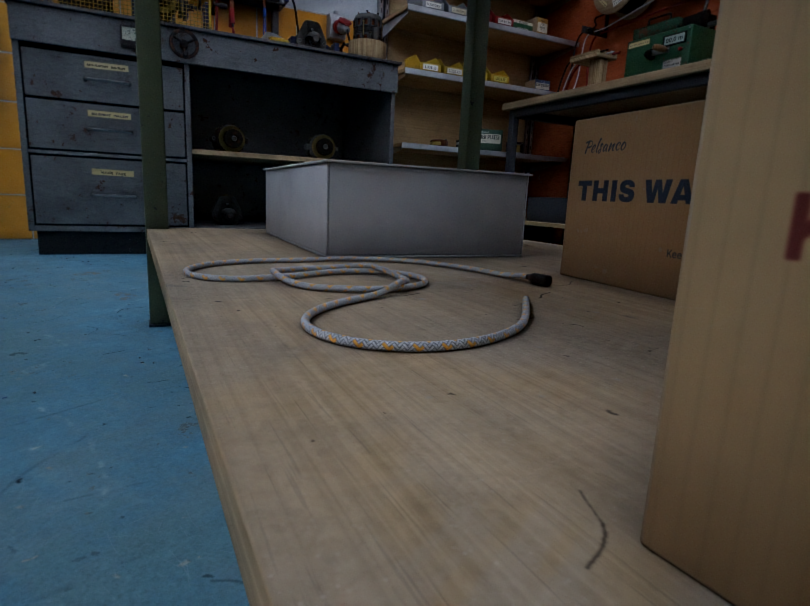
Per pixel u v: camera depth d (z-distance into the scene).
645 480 0.158
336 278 0.509
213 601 0.352
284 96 2.803
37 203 1.899
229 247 0.737
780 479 0.100
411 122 3.173
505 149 3.508
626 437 0.187
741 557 0.107
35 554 0.389
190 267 0.507
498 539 0.128
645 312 0.411
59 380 0.731
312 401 0.207
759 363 0.102
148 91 0.947
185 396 0.695
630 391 0.234
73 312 1.114
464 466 0.162
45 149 1.991
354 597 0.107
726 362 0.107
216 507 0.456
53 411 0.632
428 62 2.918
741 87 0.102
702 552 0.114
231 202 2.389
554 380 0.244
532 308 0.407
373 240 0.680
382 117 2.505
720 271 0.107
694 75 1.971
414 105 3.160
